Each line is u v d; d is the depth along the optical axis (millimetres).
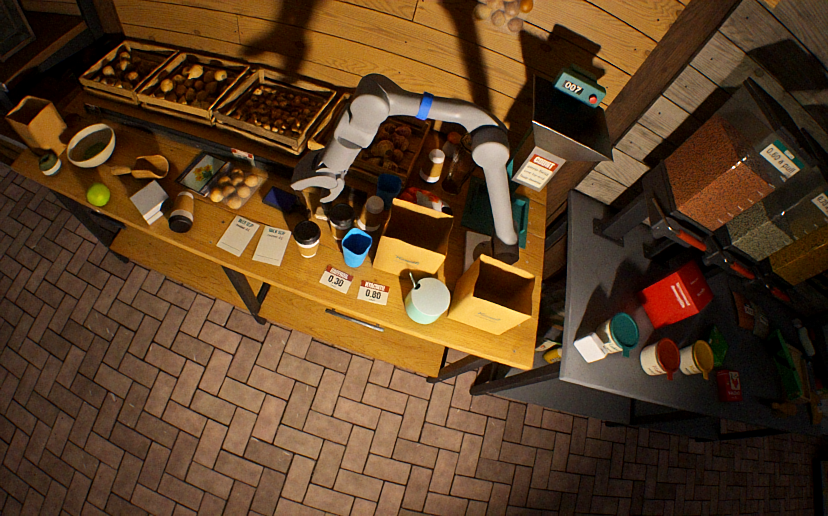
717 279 1234
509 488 1441
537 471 1501
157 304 1480
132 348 1356
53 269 1390
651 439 1686
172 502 1106
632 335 887
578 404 1504
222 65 1071
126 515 1017
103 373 1263
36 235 1432
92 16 957
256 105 1053
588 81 685
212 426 1306
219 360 1445
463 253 988
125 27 1012
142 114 975
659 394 910
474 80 963
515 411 1631
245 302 1283
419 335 862
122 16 965
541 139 723
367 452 1410
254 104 1050
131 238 1397
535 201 1153
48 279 1360
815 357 1296
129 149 904
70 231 1508
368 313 848
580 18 707
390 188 978
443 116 549
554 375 1013
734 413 936
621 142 971
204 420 1308
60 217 1521
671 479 1582
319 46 986
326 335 1423
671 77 753
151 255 1388
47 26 895
